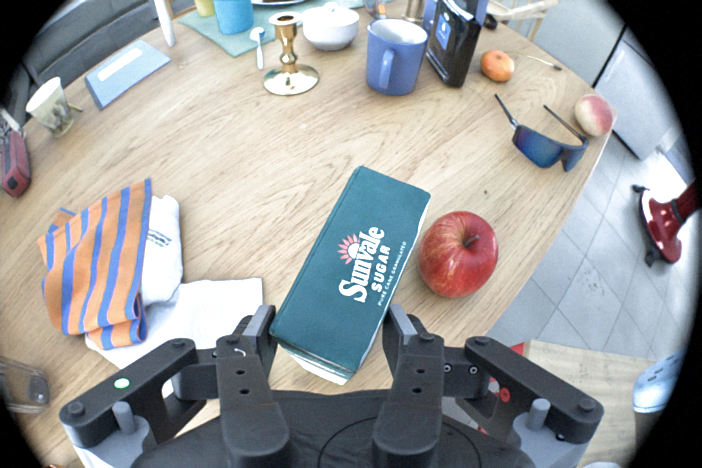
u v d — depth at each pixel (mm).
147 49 521
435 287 288
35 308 289
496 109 438
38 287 302
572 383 265
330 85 444
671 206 1026
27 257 319
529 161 394
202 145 393
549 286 1103
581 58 1472
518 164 390
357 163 380
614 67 1193
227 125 408
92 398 60
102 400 60
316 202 356
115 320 256
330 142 393
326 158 382
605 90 1401
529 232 346
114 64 509
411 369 78
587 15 1185
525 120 433
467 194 365
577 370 271
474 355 95
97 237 311
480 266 256
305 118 412
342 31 441
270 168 375
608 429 234
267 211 351
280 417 56
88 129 423
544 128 429
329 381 278
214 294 298
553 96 475
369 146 392
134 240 313
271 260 327
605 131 394
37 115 348
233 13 475
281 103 425
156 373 78
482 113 431
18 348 262
